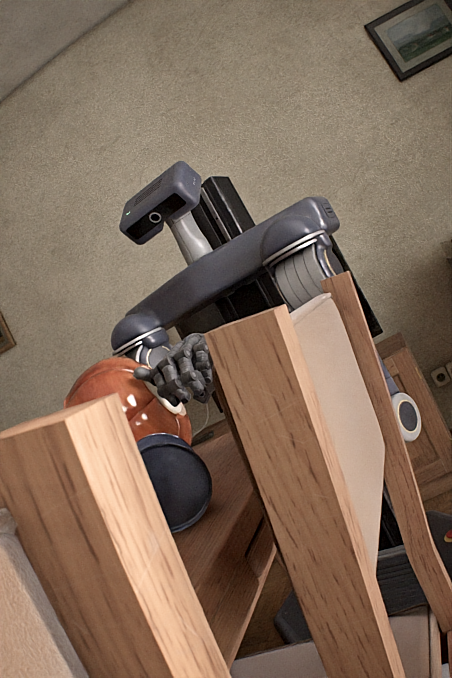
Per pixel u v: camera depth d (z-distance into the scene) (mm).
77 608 119
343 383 422
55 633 117
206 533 416
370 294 2282
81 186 2600
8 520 118
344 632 229
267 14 2251
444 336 2212
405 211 2199
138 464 136
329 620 231
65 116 2583
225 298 1237
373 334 2014
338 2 2158
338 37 2180
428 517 1252
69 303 2691
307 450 224
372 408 563
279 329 221
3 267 2782
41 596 119
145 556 123
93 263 2627
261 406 227
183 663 120
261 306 1198
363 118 2199
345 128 2226
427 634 566
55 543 118
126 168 2523
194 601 137
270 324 221
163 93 2430
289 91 2271
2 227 2757
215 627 318
